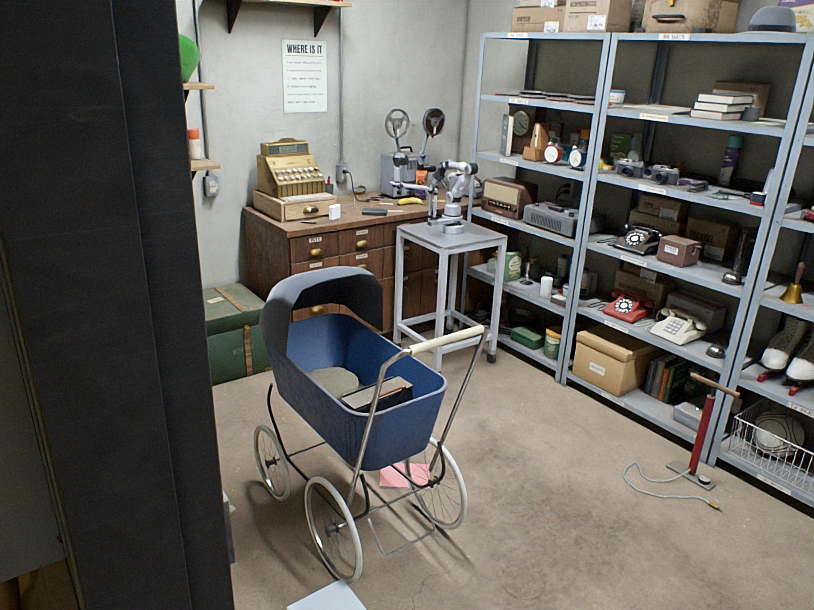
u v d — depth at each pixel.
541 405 3.442
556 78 3.812
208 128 3.505
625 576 2.319
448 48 4.311
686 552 2.441
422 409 2.120
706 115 2.708
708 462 2.969
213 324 3.378
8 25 0.409
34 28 0.418
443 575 2.297
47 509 0.684
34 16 0.416
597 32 3.021
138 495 0.584
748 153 2.979
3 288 0.587
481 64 3.666
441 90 4.394
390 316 3.979
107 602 0.602
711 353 2.915
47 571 0.928
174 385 0.587
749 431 3.086
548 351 3.746
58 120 0.445
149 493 0.590
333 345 2.751
